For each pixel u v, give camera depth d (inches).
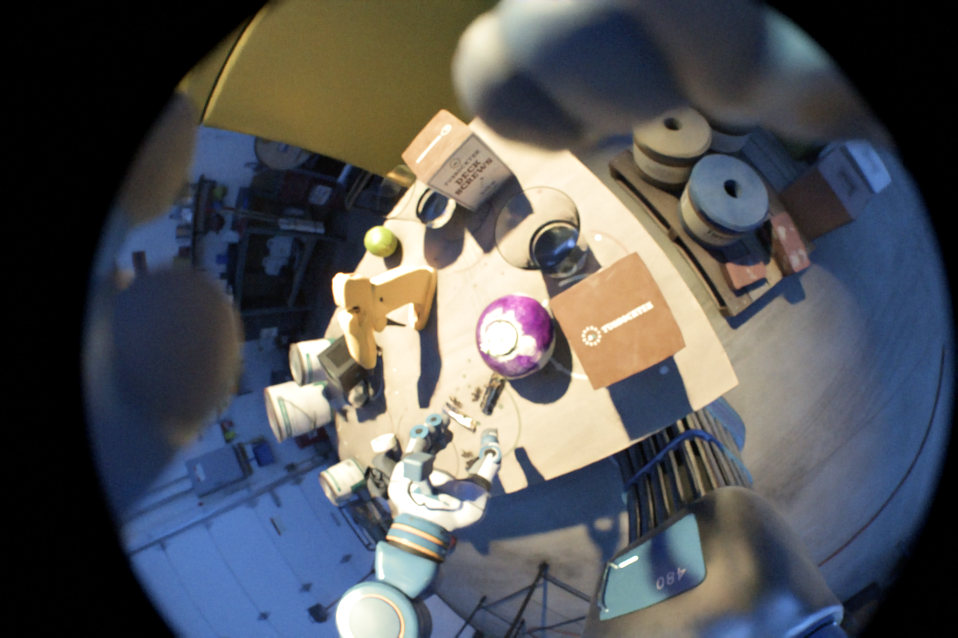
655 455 21.62
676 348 6.37
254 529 47.05
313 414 21.59
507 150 11.16
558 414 12.96
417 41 9.41
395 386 18.17
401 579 5.22
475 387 14.85
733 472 14.77
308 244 55.00
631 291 6.63
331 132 13.84
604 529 44.59
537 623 62.97
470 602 77.11
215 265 42.46
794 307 23.61
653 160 20.62
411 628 3.96
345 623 3.43
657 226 31.52
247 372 74.40
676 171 20.58
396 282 12.10
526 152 10.78
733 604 4.25
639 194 30.89
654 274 9.77
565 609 55.09
